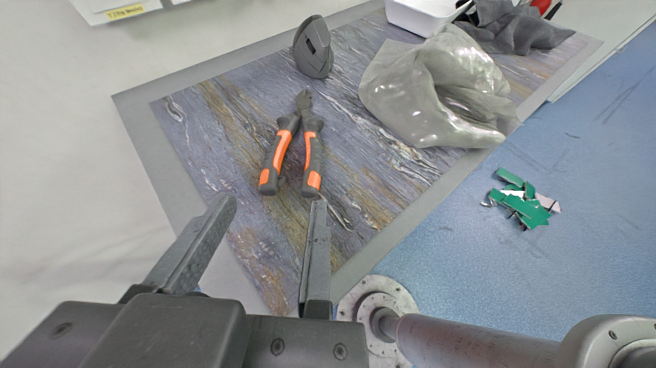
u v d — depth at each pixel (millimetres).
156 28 306
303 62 325
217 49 376
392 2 390
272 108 303
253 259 200
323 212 137
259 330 70
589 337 162
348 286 192
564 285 1014
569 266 1058
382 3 489
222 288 189
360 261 203
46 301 519
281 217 221
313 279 98
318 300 90
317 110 303
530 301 977
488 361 256
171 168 252
